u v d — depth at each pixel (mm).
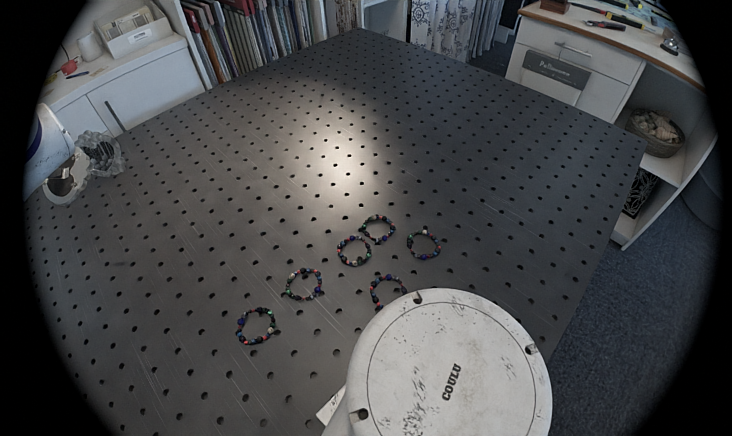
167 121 967
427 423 198
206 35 1114
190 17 1040
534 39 1203
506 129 888
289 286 579
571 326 1212
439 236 649
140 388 455
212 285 584
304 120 938
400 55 1223
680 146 1115
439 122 915
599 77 1104
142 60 978
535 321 525
